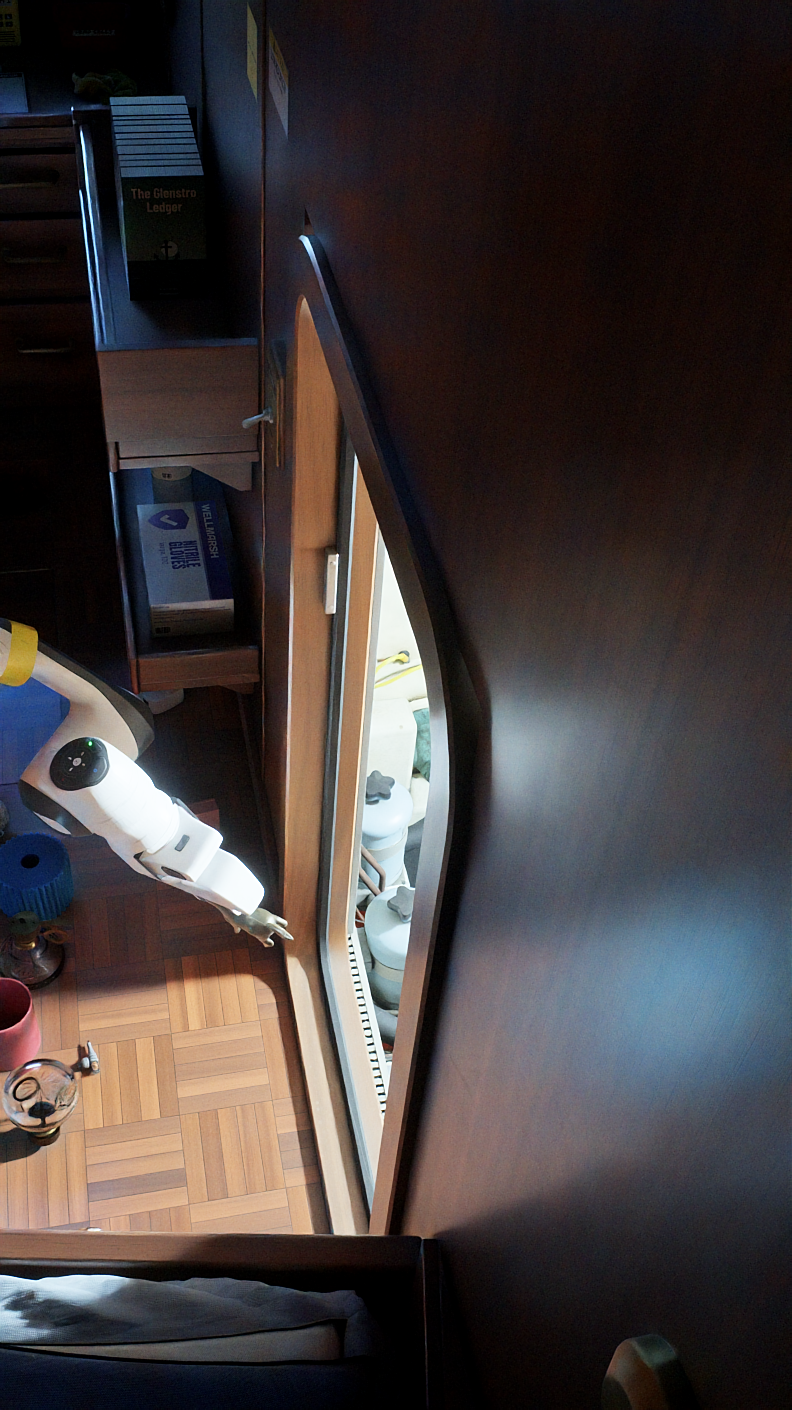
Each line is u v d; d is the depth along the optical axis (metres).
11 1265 1.033
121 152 1.791
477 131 0.646
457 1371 0.939
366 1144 1.693
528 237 0.588
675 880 0.496
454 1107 0.919
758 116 0.381
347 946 1.888
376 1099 1.749
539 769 0.648
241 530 2.011
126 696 1.581
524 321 0.605
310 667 1.498
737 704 0.431
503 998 0.760
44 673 1.519
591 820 0.581
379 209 0.872
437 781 0.812
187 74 2.128
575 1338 0.685
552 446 0.583
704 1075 0.488
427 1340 0.952
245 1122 1.730
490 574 0.699
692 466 0.447
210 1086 1.762
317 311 1.069
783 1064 0.425
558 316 0.561
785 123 0.367
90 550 2.506
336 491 1.331
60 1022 1.812
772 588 0.401
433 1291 0.977
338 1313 0.978
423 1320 0.966
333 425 1.275
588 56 0.500
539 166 0.565
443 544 0.792
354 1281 1.062
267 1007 1.850
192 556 1.979
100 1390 0.735
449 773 0.780
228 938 1.924
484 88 0.629
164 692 2.216
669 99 0.436
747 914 0.440
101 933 1.915
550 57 0.539
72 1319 0.962
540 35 0.548
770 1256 0.448
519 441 0.629
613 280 0.499
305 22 1.066
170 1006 1.840
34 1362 0.753
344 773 1.641
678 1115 0.517
